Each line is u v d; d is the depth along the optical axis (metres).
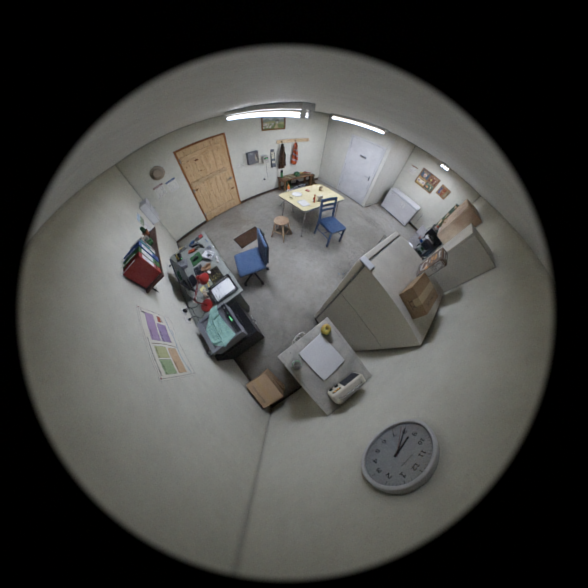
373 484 0.199
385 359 1.020
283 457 0.669
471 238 0.394
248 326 1.695
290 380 2.192
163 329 0.909
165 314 1.057
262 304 2.497
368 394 0.802
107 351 0.319
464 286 0.579
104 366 0.272
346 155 2.277
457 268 0.608
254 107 0.366
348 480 0.289
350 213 3.223
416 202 2.620
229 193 2.725
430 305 0.614
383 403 0.606
